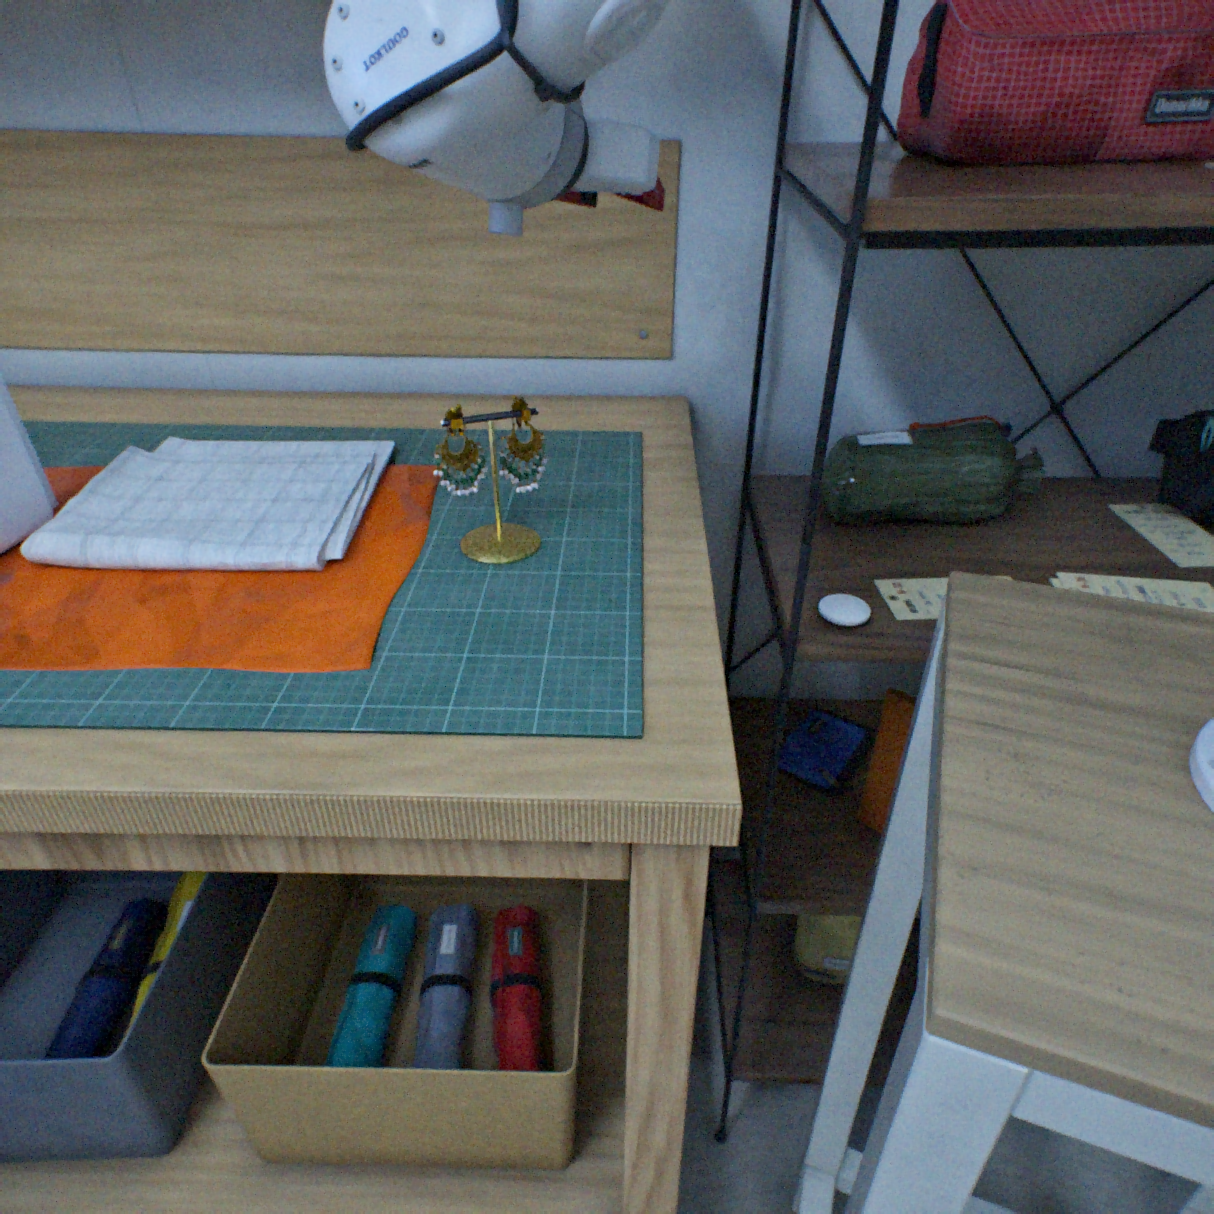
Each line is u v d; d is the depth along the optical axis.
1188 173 0.557
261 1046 0.889
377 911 1.078
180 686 0.498
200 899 0.930
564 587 0.588
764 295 0.838
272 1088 0.791
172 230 0.847
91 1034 0.957
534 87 0.352
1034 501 0.882
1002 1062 0.311
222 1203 0.861
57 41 0.769
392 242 0.845
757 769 1.006
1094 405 0.917
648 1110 0.642
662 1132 0.660
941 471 0.795
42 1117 0.838
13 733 0.470
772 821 0.939
